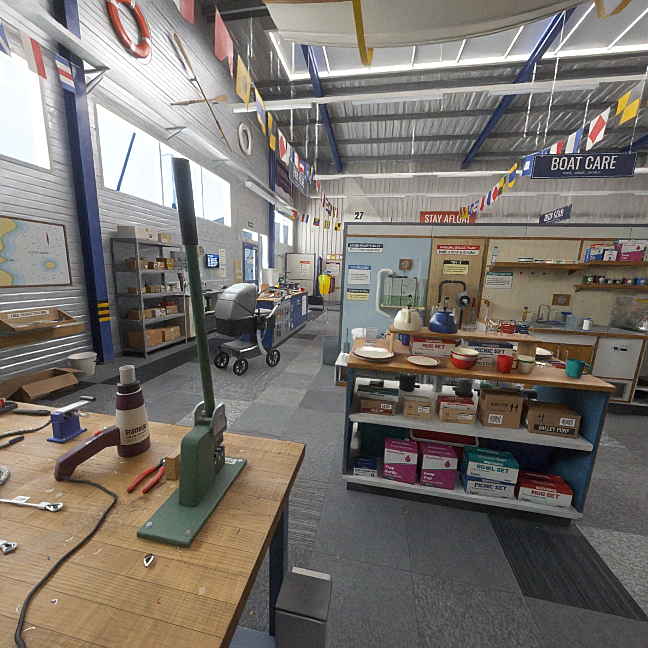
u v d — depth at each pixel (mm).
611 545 1582
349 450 2128
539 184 11172
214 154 6245
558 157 4456
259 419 2767
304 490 1896
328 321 8279
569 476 1729
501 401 1685
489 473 1708
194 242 595
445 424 1728
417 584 1347
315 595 564
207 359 677
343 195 11388
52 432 943
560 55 6379
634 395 3244
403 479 1819
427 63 6863
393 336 1888
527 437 1614
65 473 740
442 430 1693
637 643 1157
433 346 1896
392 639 1141
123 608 469
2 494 687
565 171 4471
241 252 8248
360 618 1206
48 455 831
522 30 5808
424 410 1773
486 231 3585
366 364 1699
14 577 509
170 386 3446
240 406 3012
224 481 736
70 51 3369
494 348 1820
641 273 3330
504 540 1588
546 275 3512
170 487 728
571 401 1757
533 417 1649
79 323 3847
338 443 2428
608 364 3070
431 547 1532
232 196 7538
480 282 3700
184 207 569
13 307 3132
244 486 740
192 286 619
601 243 3351
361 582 1347
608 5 5268
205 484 687
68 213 3617
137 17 4328
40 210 3330
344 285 3988
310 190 12770
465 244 3617
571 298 3506
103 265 3958
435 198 11936
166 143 5143
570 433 1620
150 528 597
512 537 1609
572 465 1711
